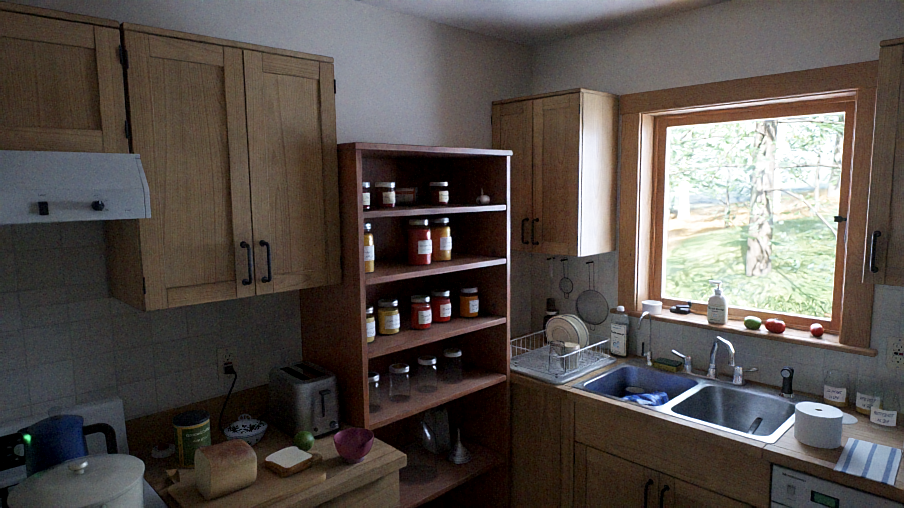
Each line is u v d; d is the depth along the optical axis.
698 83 2.391
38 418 1.559
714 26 2.324
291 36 2.046
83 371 1.669
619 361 2.608
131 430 1.759
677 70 2.449
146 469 1.656
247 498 1.457
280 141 1.711
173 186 1.511
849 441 1.769
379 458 1.705
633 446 2.080
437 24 2.520
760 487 1.773
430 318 2.198
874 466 1.614
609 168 2.634
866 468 1.603
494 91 2.809
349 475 1.606
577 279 2.906
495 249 2.391
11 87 1.261
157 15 1.739
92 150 1.371
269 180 1.697
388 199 2.055
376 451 1.750
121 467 1.319
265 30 1.978
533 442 2.424
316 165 1.802
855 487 1.574
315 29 2.110
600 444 2.182
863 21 1.971
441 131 2.585
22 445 1.510
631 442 2.085
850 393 2.094
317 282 1.829
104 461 1.343
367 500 1.681
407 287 2.502
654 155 2.674
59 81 1.321
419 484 2.227
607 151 2.611
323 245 1.842
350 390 1.946
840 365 2.109
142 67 1.432
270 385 1.937
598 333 2.845
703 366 2.478
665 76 2.489
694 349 2.500
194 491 1.494
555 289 3.011
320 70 1.778
